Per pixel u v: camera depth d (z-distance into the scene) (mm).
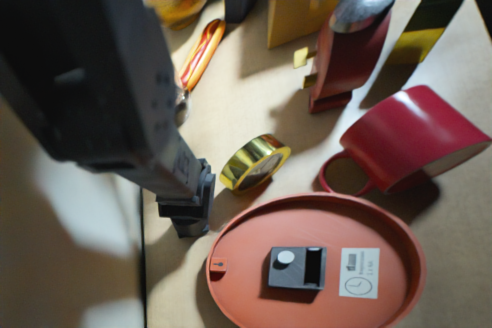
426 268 280
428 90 277
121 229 430
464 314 280
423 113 271
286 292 357
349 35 300
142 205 567
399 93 285
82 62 113
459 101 311
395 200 326
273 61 437
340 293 326
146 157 179
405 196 321
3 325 185
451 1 274
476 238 285
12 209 204
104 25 96
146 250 504
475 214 288
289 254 341
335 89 340
